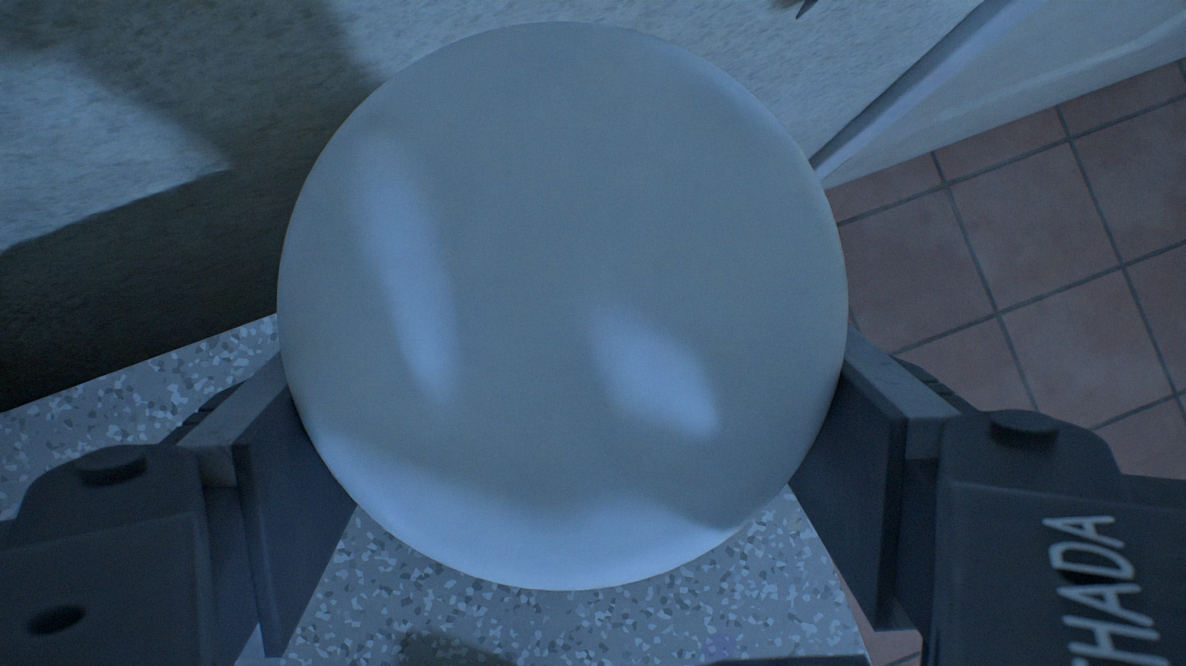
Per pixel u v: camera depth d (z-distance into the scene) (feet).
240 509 0.250
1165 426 3.975
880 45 1.757
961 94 2.753
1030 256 4.003
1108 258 4.017
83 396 0.874
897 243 3.981
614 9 1.095
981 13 1.737
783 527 0.894
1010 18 1.744
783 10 1.334
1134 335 3.997
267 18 0.819
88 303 1.485
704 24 1.266
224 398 0.323
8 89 0.776
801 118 2.171
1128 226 4.031
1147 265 4.022
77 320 1.560
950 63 1.959
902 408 0.254
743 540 0.891
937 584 0.171
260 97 0.972
